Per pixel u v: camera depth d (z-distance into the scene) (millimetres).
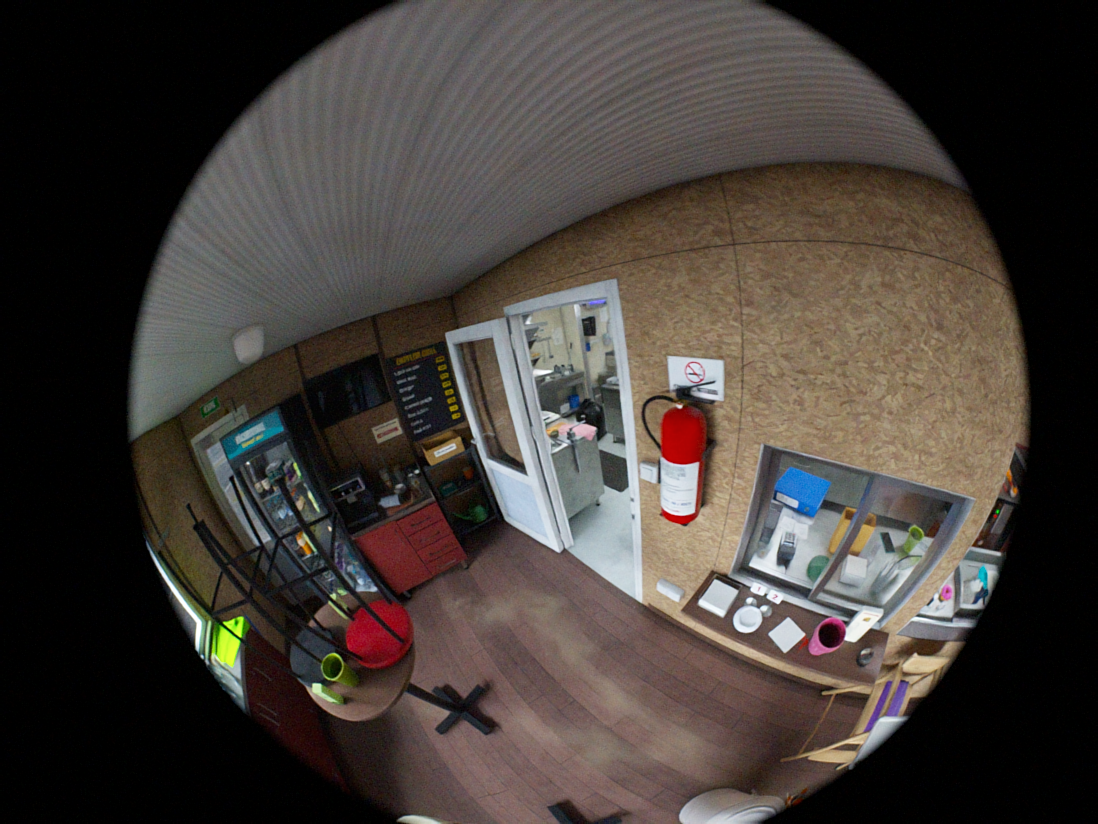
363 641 543
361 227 455
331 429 1714
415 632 1448
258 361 1144
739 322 663
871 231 278
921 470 312
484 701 983
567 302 1163
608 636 1436
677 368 875
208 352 376
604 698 1005
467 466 2653
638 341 961
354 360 1778
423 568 1807
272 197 145
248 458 822
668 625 1425
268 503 987
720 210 557
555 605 1734
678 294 773
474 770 459
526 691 1078
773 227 477
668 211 669
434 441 2369
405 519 1688
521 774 485
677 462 813
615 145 395
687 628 1329
